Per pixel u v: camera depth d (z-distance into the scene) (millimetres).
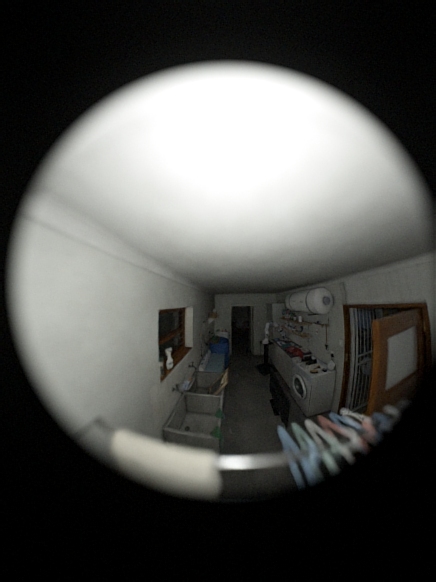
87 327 287
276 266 888
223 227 410
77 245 255
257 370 2569
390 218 208
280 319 3171
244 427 1012
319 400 1046
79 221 232
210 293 3222
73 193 147
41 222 129
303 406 1129
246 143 135
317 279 1438
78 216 216
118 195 206
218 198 273
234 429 987
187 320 1670
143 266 664
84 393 199
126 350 466
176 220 353
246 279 1434
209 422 821
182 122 96
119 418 284
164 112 76
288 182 208
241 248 589
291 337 2711
